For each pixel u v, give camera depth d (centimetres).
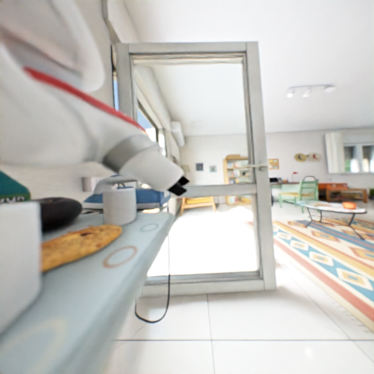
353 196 225.3
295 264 72.5
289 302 50.8
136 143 9.3
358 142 264.0
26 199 16.0
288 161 270.5
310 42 92.6
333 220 141.3
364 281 59.2
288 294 54.3
